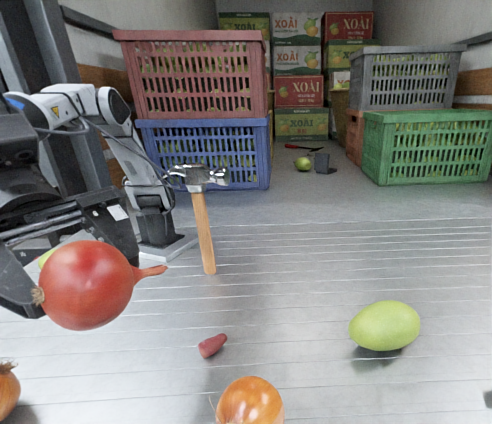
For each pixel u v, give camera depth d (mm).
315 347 500
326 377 447
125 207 339
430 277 686
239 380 355
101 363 480
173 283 681
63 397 427
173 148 1257
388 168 1331
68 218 313
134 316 581
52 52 891
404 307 479
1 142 235
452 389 428
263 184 1333
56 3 897
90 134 1020
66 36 931
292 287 658
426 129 1312
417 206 1106
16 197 267
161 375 457
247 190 1354
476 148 1336
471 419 389
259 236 902
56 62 902
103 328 551
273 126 3161
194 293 644
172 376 455
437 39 1998
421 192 1281
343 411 398
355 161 1770
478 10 1586
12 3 803
